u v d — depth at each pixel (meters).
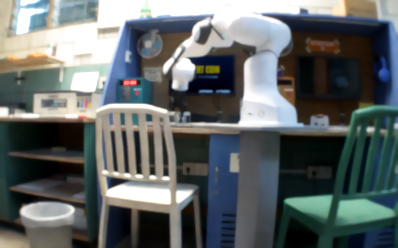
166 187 1.455
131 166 1.178
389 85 1.480
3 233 1.578
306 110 1.813
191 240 1.782
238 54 1.901
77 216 1.635
